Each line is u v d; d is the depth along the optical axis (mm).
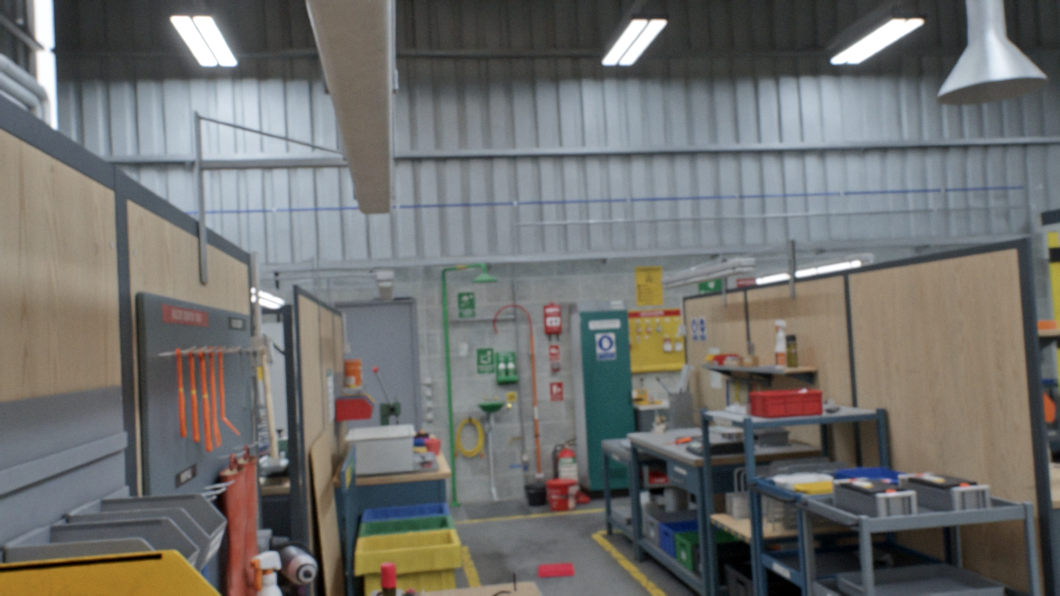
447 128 9053
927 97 9936
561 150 9137
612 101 9348
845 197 9767
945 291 3819
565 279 9061
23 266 944
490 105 9139
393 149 1563
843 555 4101
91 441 1106
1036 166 10114
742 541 5220
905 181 9891
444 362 8824
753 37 9659
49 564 766
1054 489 3511
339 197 8856
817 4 9774
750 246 9400
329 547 3992
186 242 1704
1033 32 10230
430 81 9047
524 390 8941
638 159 9365
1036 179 10106
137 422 1326
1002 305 3473
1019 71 3314
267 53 8706
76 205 1113
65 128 8466
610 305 8663
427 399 8781
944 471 3891
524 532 7293
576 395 8884
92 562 772
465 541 7084
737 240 9543
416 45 9041
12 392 902
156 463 1366
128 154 8553
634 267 9185
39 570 765
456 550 3767
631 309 9159
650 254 8969
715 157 9546
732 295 6179
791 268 5241
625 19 8416
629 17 8317
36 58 8492
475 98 9114
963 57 3489
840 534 4240
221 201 8678
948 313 3806
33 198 980
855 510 3429
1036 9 10232
